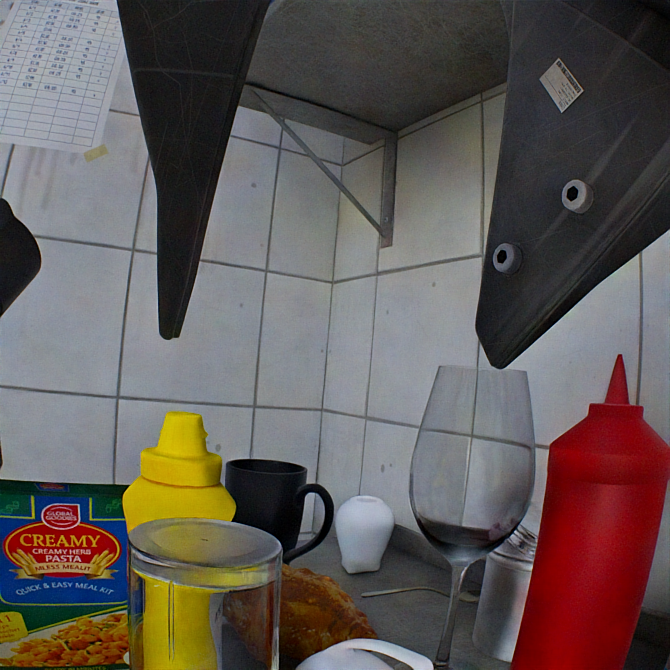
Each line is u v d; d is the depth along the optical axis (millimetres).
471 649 371
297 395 839
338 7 465
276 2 476
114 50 685
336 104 687
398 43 523
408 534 635
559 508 273
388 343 732
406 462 672
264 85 643
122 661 294
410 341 693
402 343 707
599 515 252
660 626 334
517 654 280
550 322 99
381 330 749
